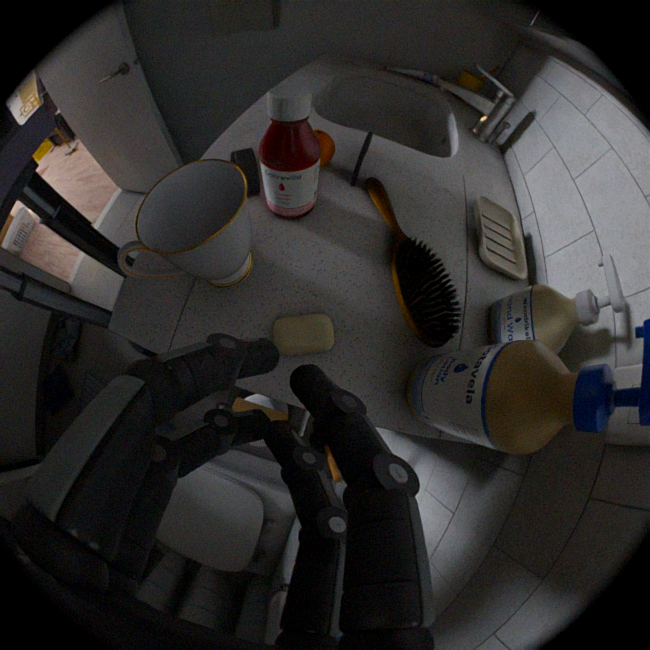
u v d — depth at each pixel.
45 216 0.305
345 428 0.073
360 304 0.226
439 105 0.390
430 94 0.384
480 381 0.113
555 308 0.143
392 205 0.254
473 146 0.314
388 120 0.507
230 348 0.080
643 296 0.066
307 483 0.083
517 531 0.132
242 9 0.182
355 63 0.367
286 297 0.221
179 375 0.055
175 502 0.489
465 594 0.123
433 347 0.216
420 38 0.258
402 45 0.306
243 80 0.528
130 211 1.135
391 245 0.242
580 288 0.161
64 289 0.940
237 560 0.466
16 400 0.540
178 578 0.418
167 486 0.055
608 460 0.071
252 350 0.089
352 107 0.489
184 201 0.156
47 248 1.025
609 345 0.111
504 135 0.311
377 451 0.064
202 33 0.270
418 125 0.490
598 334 0.129
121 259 0.118
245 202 0.131
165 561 0.452
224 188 0.157
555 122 0.145
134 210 1.138
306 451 0.099
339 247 0.236
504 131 0.307
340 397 0.086
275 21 0.252
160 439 0.066
